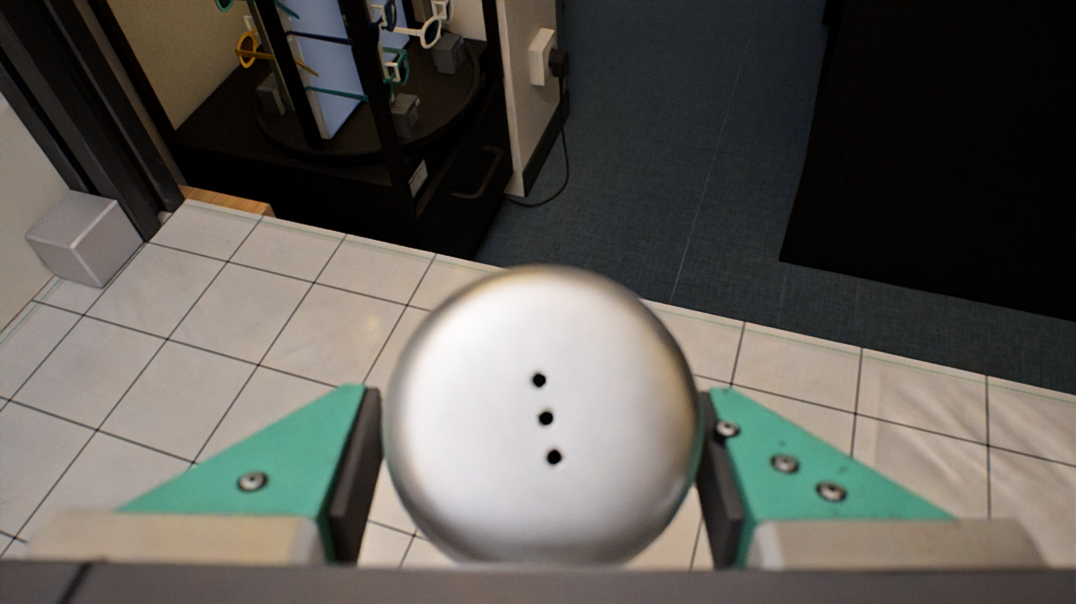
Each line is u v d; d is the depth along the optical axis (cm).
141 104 117.2
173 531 7.9
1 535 34.1
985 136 114.1
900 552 7.8
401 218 116.9
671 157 170.1
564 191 165.1
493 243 156.4
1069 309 133.5
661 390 8.6
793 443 9.7
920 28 105.2
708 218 157.4
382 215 117.7
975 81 108.2
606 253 152.8
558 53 148.3
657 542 32.2
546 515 8.3
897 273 140.6
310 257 44.1
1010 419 34.9
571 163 170.7
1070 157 112.0
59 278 44.2
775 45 195.6
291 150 115.1
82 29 38.1
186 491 8.8
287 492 8.8
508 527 8.2
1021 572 5.9
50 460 36.4
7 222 40.7
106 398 38.6
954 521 8.1
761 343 38.4
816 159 127.6
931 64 108.5
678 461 8.5
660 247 153.0
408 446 8.4
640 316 8.8
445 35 125.0
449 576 5.9
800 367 37.4
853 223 135.2
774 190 161.6
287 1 99.3
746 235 153.8
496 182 148.9
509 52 136.9
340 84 115.7
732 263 149.2
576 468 8.4
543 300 8.7
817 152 126.4
